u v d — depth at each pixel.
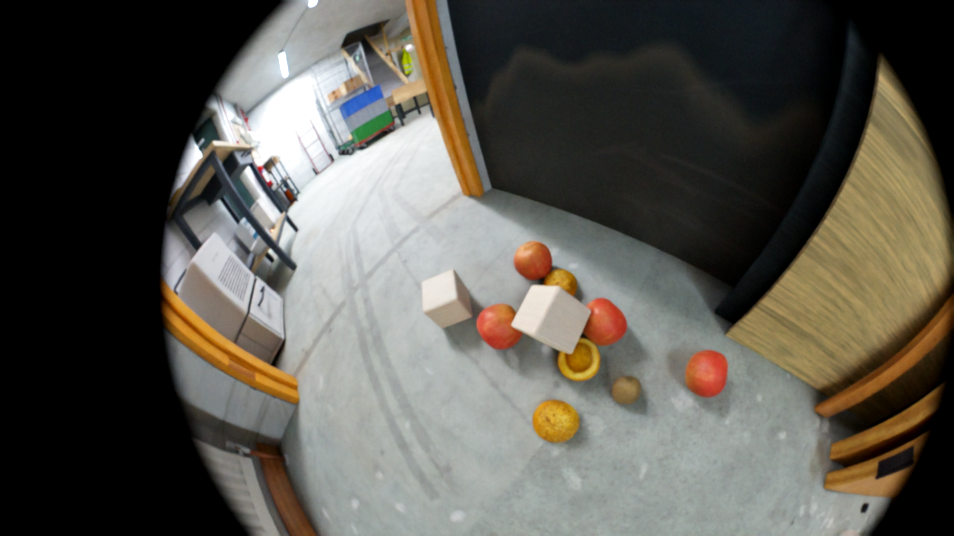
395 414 0.334
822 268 0.179
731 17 0.084
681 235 0.457
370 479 0.241
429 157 1.056
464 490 0.261
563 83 0.329
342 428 0.296
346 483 0.217
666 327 0.415
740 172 0.274
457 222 0.642
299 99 1.114
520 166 0.585
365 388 0.360
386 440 0.299
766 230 0.307
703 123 0.257
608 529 0.215
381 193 0.883
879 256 0.085
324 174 1.952
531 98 0.390
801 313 0.239
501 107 0.446
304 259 0.685
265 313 0.349
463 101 0.459
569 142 0.443
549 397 0.359
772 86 0.132
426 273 0.534
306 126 1.610
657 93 0.262
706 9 0.095
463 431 0.325
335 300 0.509
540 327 0.303
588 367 0.350
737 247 0.379
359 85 1.543
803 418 0.243
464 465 0.289
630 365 0.380
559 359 0.366
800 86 0.097
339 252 0.651
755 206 0.295
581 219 0.604
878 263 0.089
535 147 0.504
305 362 0.381
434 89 0.398
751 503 0.180
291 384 0.309
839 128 0.072
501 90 0.402
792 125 0.152
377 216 0.750
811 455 0.183
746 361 0.351
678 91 0.239
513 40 0.276
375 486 0.234
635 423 0.321
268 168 1.010
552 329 0.315
